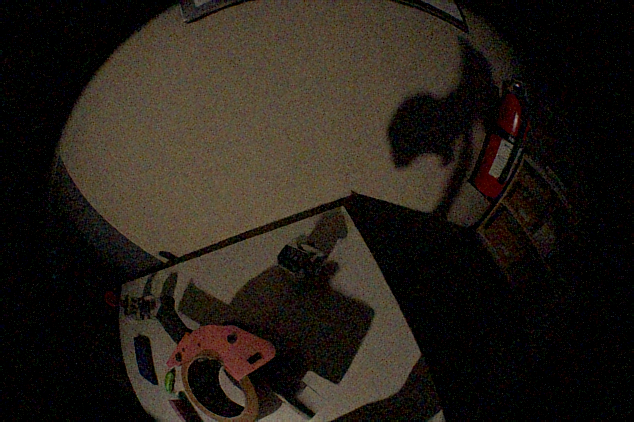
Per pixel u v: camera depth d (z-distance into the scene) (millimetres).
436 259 969
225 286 200
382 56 123
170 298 169
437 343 604
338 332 142
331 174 262
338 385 100
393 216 422
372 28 85
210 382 85
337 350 129
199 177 194
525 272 439
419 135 238
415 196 381
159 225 222
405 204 395
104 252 192
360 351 123
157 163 149
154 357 109
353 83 154
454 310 709
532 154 297
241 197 245
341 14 67
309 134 200
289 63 119
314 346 136
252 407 52
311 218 247
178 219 231
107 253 200
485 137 268
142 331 145
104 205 130
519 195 471
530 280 377
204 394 60
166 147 141
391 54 119
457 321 646
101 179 101
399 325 132
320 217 245
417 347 110
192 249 299
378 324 139
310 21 75
